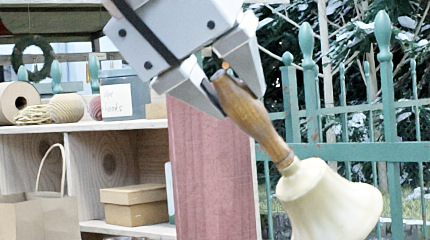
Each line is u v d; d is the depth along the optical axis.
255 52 0.698
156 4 0.667
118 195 1.587
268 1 7.586
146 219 1.583
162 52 0.679
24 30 9.179
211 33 0.670
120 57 7.498
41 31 9.401
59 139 1.992
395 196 1.688
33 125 1.860
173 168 1.440
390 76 1.689
